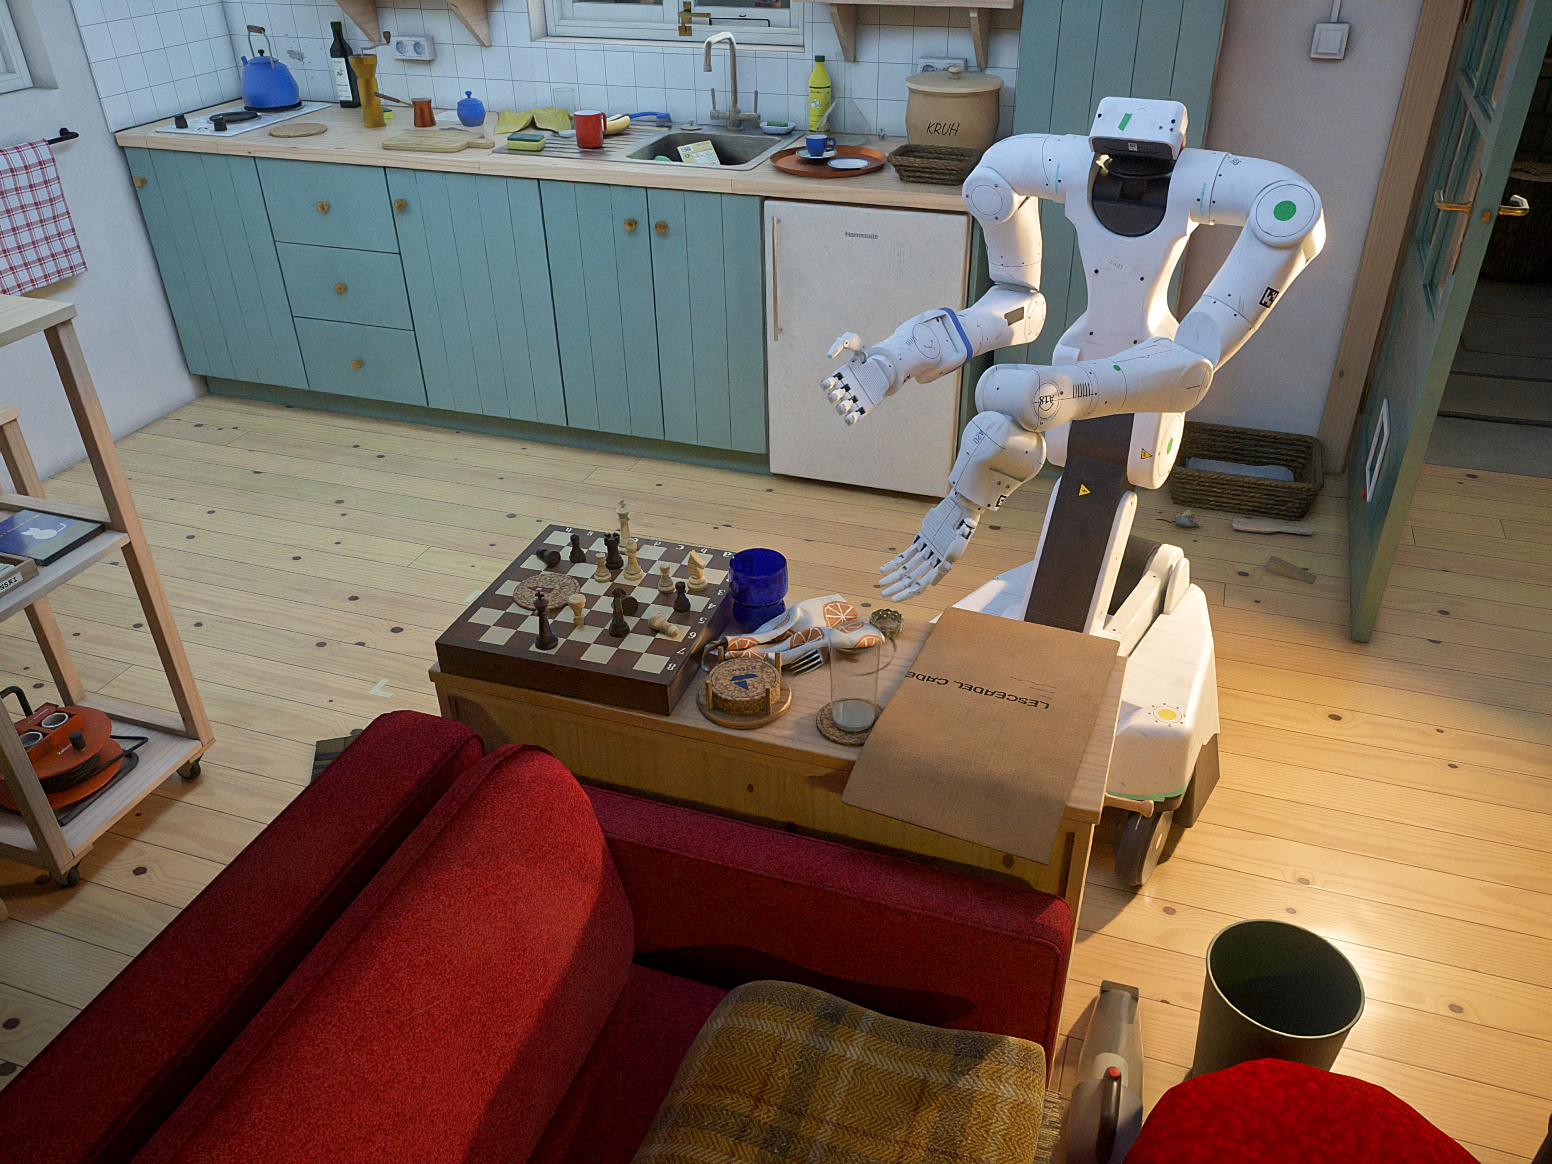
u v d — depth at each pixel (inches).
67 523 87.01
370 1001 42.86
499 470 147.29
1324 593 121.75
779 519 136.06
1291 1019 74.04
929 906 56.16
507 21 148.52
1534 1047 76.56
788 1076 51.34
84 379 81.29
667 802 65.43
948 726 60.50
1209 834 92.99
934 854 60.93
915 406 131.67
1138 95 117.92
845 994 60.60
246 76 153.45
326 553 130.80
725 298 132.40
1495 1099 73.49
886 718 60.84
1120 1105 68.90
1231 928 71.57
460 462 149.28
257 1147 38.12
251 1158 37.84
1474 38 114.02
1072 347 78.83
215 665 113.41
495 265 139.69
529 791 52.14
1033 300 82.85
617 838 60.35
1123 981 81.29
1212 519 134.91
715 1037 53.79
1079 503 82.28
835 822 62.06
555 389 145.88
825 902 57.54
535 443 153.66
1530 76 87.27
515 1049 48.14
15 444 122.41
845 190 121.22
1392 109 123.24
